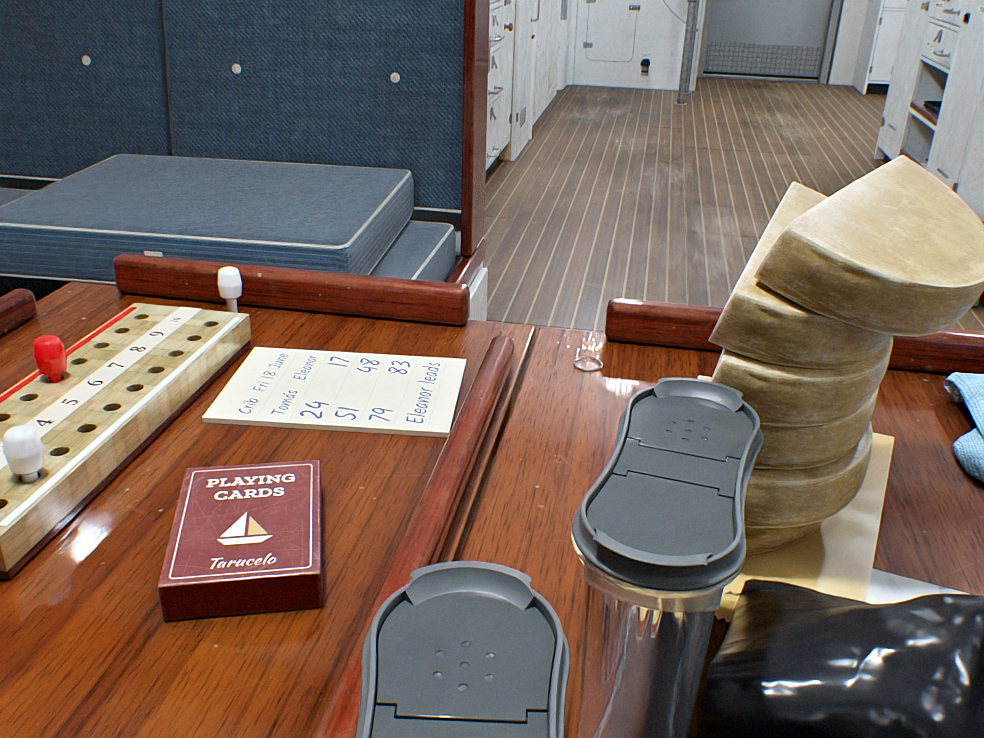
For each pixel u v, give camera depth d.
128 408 0.500
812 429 0.393
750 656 0.317
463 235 1.879
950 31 3.602
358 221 1.525
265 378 0.583
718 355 0.642
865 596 0.409
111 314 0.678
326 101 1.849
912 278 0.348
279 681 0.356
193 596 0.381
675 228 3.454
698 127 5.253
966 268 0.368
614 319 0.647
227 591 0.383
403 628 0.230
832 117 5.660
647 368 0.619
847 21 6.718
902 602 0.325
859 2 6.652
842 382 0.378
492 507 0.466
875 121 5.577
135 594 0.399
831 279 0.348
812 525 0.443
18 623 0.381
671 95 6.252
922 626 0.310
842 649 0.308
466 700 0.210
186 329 0.598
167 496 0.467
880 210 0.382
